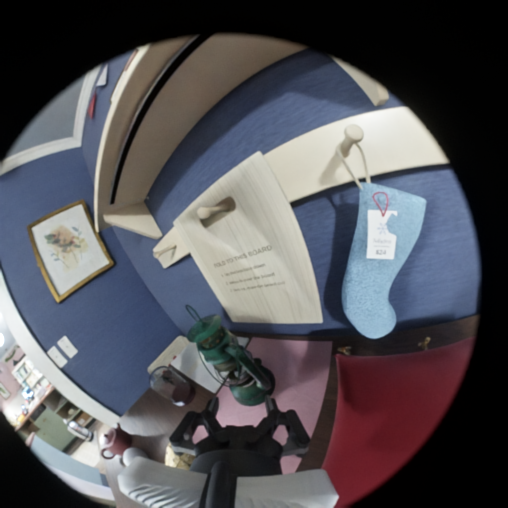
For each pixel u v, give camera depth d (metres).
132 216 0.354
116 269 0.711
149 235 0.400
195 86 0.070
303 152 0.122
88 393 0.424
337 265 0.210
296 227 0.162
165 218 0.386
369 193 0.087
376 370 0.099
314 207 0.181
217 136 0.175
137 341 0.742
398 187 0.075
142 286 0.827
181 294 0.611
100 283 0.630
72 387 0.359
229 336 0.215
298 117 0.098
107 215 0.294
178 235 0.359
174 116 0.123
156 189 0.333
